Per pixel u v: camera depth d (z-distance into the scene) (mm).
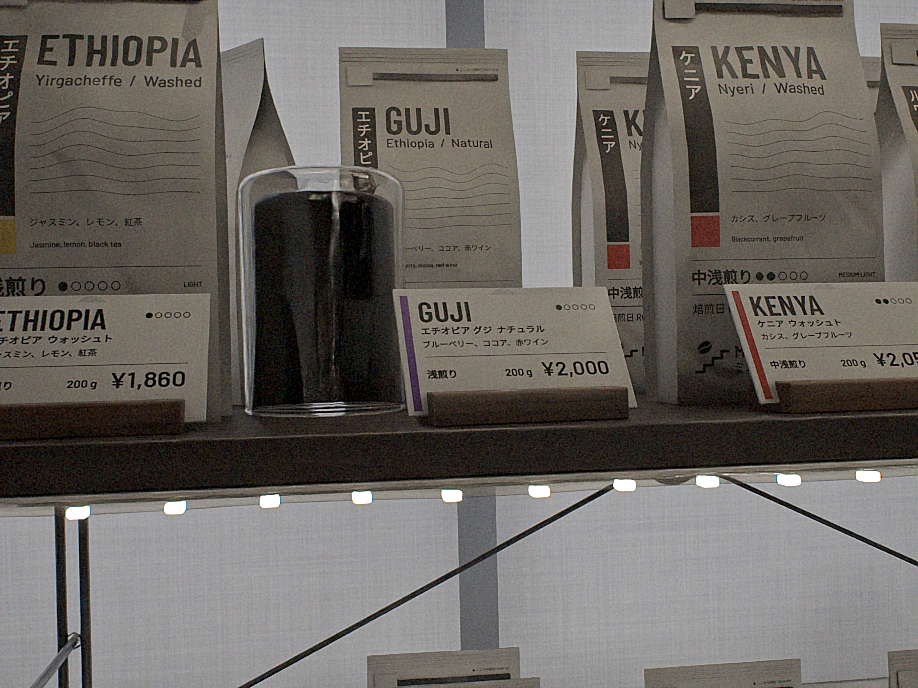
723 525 811
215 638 753
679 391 480
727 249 479
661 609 803
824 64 505
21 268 433
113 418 384
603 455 388
